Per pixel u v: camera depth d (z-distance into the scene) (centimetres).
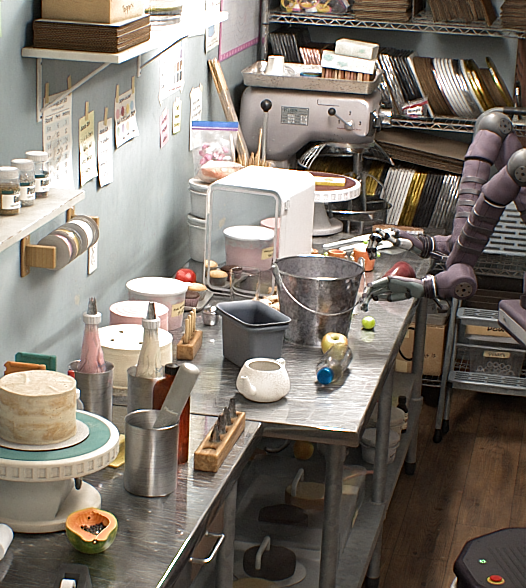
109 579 283.8
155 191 493.0
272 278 459.7
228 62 575.8
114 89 439.0
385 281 417.1
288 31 625.0
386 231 428.9
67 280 414.4
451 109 613.8
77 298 424.5
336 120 574.3
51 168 391.9
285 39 616.3
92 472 298.9
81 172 415.7
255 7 610.6
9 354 376.1
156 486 319.7
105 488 323.7
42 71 379.2
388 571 502.6
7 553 292.3
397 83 616.4
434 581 497.1
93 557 292.3
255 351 395.0
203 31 531.5
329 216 552.9
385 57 615.6
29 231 319.9
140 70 461.0
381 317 452.1
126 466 321.5
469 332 629.6
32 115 375.3
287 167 587.7
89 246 398.9
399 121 668.2
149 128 478.8
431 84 611.1
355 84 565.4
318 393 386.3
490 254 634.5
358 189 545.4
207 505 317.6
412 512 548.6
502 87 629.8
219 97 545.5
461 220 429.3
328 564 378.3
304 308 417.6
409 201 621.7
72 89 375.3
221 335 428.7
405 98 620.8
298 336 421.8
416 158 618.1
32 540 298.2
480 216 408.8
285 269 432.5
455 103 610.5
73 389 303.3
